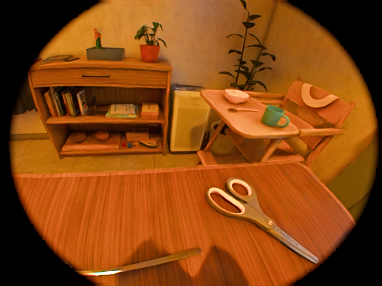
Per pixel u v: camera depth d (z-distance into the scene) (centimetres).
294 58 91.5
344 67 63.0
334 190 59.0
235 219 23.7
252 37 112.4
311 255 18.7
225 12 97.1
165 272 16.5
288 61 96.3
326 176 76.6
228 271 17.4
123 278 15.1
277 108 53.4
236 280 16.6
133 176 27.7
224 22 101.8
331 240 21.6
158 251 18.4
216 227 22.2
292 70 94.3
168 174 29.3
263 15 101.9
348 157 65.7
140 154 134.2
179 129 121.2
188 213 23.5
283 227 23.3
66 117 100.5
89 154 122.0
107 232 19.2
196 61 117.4
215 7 93.8
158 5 86.8
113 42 96.0
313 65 79.8
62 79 79.2
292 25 87.8
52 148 122.6
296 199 28.4
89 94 114.5
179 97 103.7
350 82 61.7
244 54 120.7
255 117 58.0
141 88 121.4
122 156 128.9
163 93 118.6
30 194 20.7
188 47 109.2
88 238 18.0
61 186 23.3
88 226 19.3
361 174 49.5
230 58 120.9
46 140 129.1
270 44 109.8
